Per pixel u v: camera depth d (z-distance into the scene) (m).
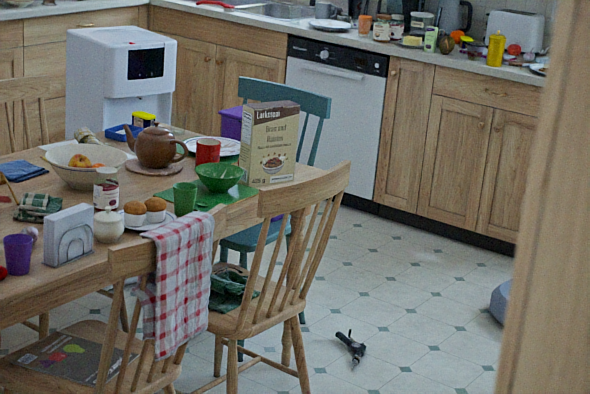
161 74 4.055
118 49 3.896
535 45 4.996
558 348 1.007
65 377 2.659
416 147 5.021
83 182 3.100
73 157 3.176
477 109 4.787
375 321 4.155
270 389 3.577
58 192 3.110
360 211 5.378
